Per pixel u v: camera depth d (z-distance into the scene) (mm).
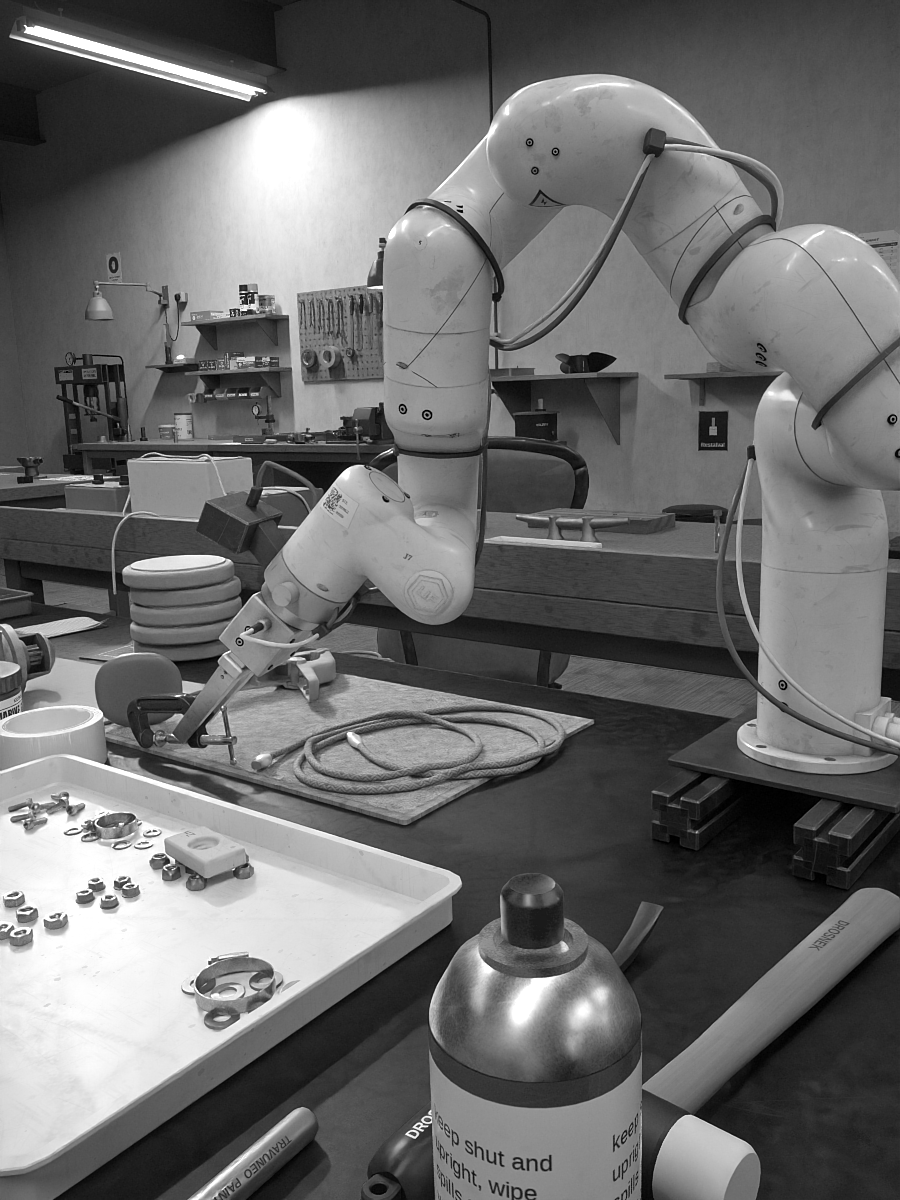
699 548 1589
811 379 685
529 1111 288
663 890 724
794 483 802
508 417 5668
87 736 987
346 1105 515
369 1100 518
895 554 1438
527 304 5472
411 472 943
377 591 953
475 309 785
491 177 832
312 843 764
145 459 1947
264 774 961
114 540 1730
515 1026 290
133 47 5358
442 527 904
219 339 6922
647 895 718
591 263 732
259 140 6395
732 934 663
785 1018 542
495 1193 296
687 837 785
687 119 704
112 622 1675
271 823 789
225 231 6710
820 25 4388
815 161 4495
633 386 5193
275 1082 534
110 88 7128
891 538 1628
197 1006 596
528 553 1268
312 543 880
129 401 7608
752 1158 429
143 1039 567
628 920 685
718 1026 527
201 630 1384
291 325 6509
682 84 4780
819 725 785
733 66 4630
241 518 903
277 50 6183
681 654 1202
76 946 667
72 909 716
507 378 5132
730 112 4673
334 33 5911
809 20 4410
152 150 6986
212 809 830
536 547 1260
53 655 1263
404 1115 506
